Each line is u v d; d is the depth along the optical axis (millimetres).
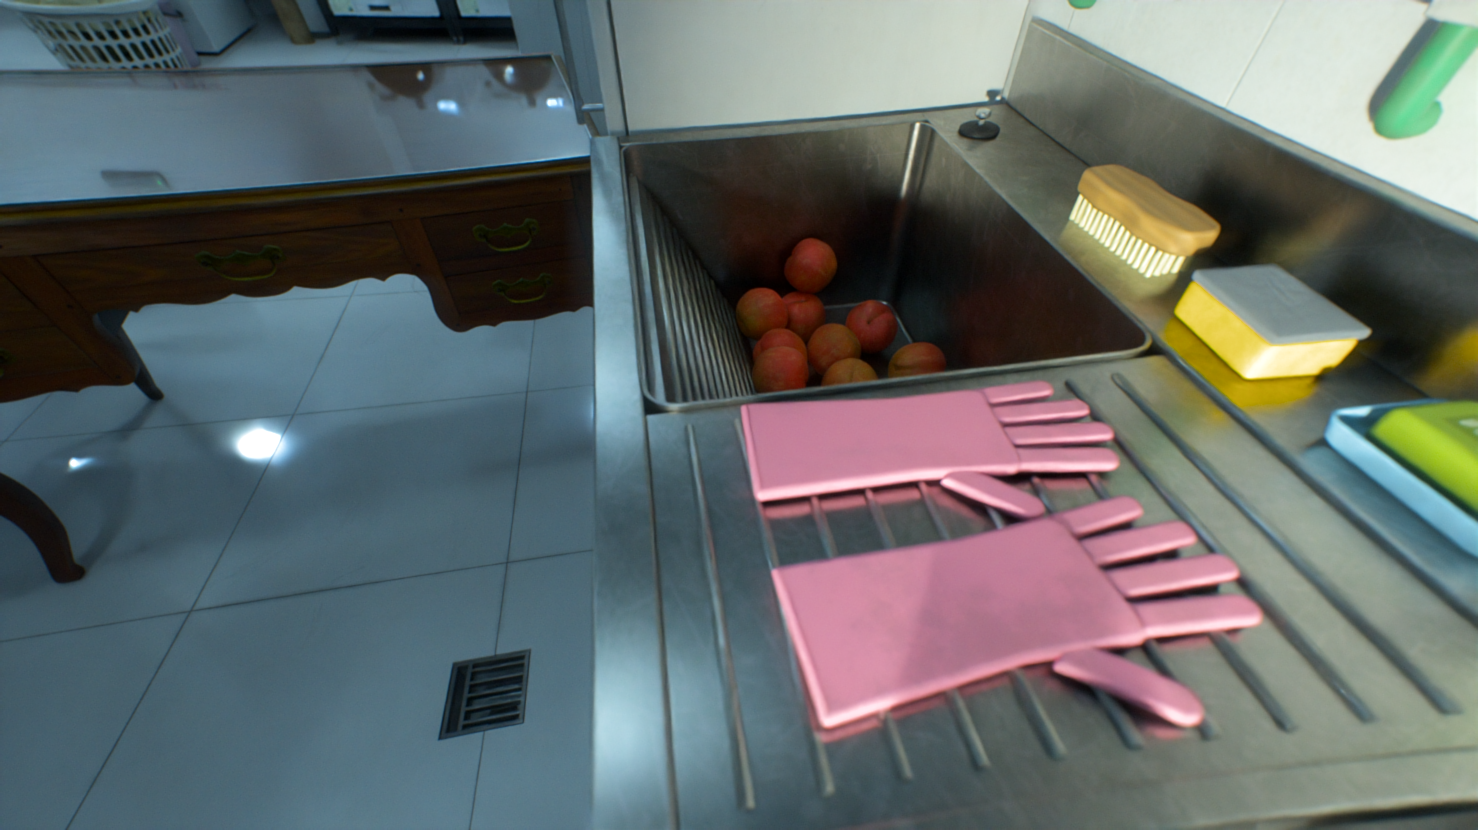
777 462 457
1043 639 361
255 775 1184
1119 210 658
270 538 1540
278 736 1227
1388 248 524
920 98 987
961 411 494
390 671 1305
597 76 2529
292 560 1496
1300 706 355
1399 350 524
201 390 1913
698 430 504
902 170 990
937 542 409
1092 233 701
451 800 1142
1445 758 334
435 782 1162
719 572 410
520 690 1285
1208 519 439
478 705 1254
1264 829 329
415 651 1333
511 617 1381
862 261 1088
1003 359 802
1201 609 377
